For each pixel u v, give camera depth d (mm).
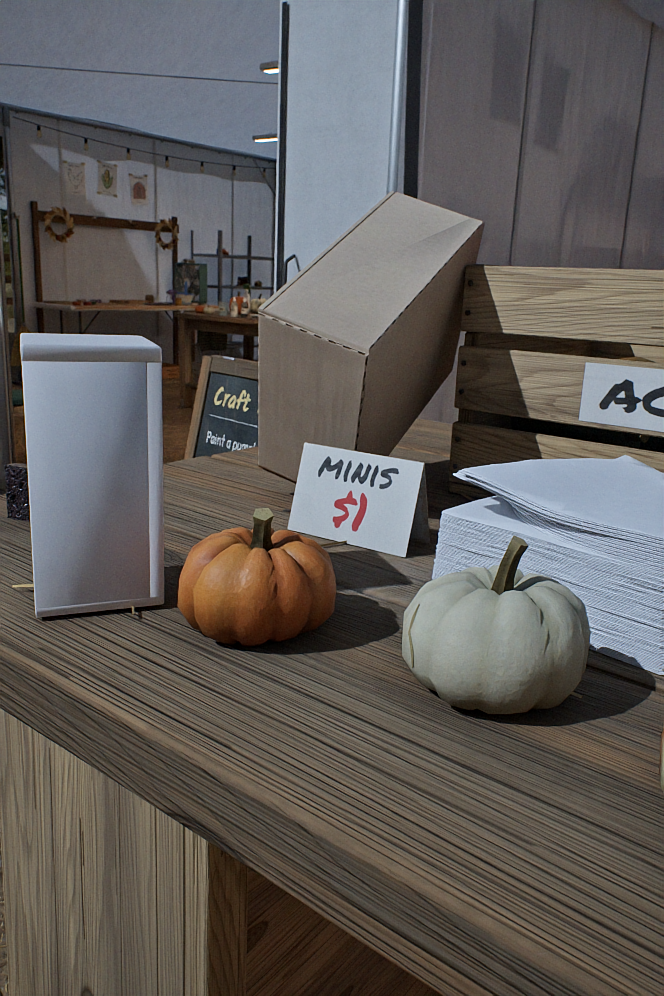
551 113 2998
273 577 446
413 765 357
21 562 578
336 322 635
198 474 846
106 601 494
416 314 685
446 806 330
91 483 474
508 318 739
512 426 837
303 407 685
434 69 2397
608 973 255
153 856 567
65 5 5970
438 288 713
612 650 468
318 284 670
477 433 778
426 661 400
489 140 2698
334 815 322
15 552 597
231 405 2372
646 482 572
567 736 385
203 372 2461
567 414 721
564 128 3102
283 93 2588
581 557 472
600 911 280
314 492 664
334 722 388
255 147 9130
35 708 435
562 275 703
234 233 9390
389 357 665
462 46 2482
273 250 9930
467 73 2529
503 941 269
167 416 6279
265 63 4846
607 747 378
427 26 2331
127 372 465
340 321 636
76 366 455
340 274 683
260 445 744
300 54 2533
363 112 2429
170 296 8362
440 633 392
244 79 7567
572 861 303
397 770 353
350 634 484
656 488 556
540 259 3150
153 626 483
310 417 688
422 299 684
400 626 498
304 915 842
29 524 662
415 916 290
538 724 394
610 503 506
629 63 3446
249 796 337
